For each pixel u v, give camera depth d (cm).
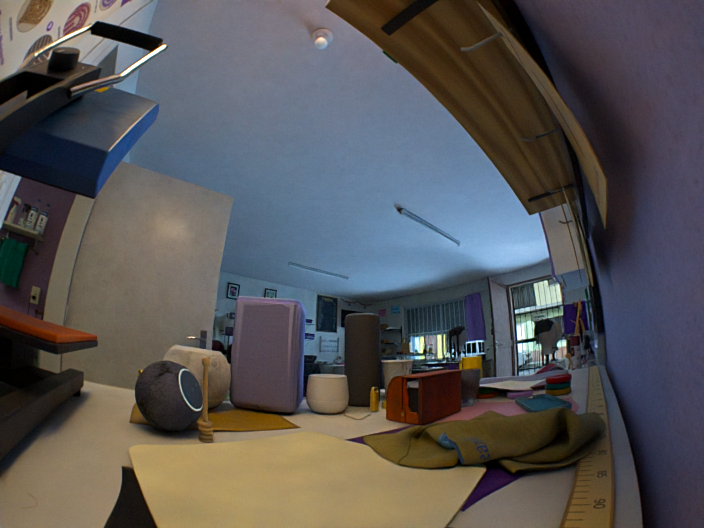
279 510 13.2
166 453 18.1
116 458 13.5
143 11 57.8
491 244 341.9
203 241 164.1
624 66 6.2
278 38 100.2
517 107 47.8
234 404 44.9
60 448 9.5
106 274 114.6
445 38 35.5
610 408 23.8
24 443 6.3
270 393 46.2
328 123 160.3
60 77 12.7
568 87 19.9
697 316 5.4
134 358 115.5
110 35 22.5
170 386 25.2
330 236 327.6
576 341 100.7
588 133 21.6
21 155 11.1
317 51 109.7
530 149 60.0
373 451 27.2
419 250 367.5
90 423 17.5
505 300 440.7
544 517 8.9
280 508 13.5
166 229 147.4
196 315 149.7
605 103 11.7
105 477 9.9
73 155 15.9
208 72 112.8
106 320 109.0
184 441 23.4
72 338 18.3
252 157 188.8
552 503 10.1
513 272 458.1
